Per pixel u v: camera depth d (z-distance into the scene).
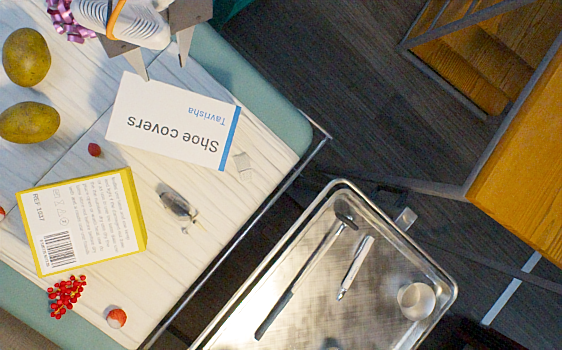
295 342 0.912
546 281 1.300
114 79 0.919
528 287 2.141
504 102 1.978
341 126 1.884
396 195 1.960
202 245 0.978
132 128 0.842
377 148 1.926
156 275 0.962
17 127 0.823
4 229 0.892
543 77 0.962
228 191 0.985
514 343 1.942
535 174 0.946
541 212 0.955
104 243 0.819
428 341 2.039
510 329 2.132
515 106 0.982
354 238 0.928
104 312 0.943
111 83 0.919
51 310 0.923
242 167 0.965
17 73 0.826
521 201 0.943
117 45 0.547
